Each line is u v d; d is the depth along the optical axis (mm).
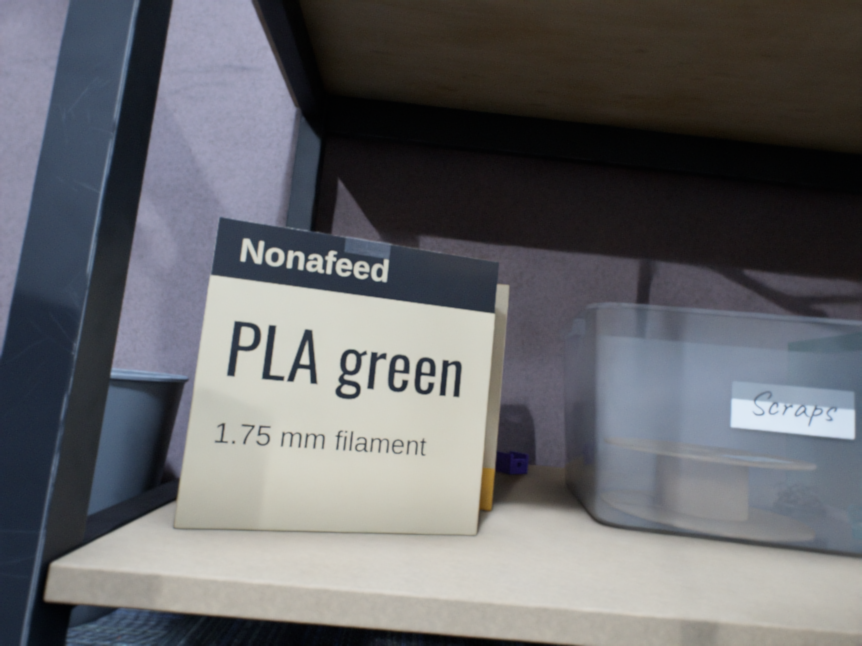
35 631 277
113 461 609
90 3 311
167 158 941
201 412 366
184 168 940
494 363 515
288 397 382
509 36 701
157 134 945
